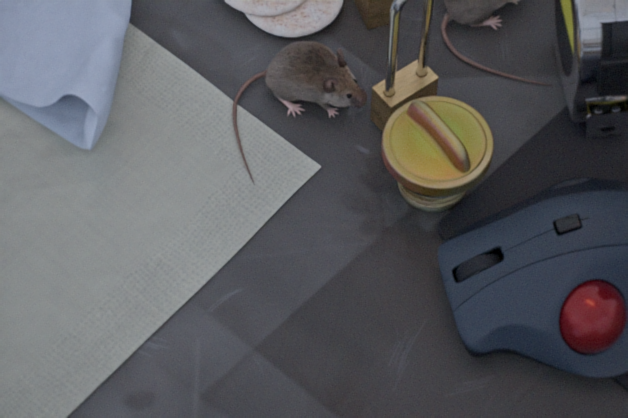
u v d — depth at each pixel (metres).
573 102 0.741
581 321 0.658
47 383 0.679
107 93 0.715
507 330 0.669
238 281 0.711
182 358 0.688
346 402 0.677
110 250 0.718
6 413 0.671
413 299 0.707
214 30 0.795
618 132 0.752
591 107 0.749
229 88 0.774
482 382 0.683
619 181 0.708
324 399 0.678
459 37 0.794
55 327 0.695
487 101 0.771
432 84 0.745
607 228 0.668
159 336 0.695
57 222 0.726
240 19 0.799
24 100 0.754
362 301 0.706
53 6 0.774
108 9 0.760
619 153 0.749
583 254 0.666
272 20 0.791
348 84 0.750
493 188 0.737
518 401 0.678
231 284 0.710
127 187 0.738
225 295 0.707
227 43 0.790
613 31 0.708
